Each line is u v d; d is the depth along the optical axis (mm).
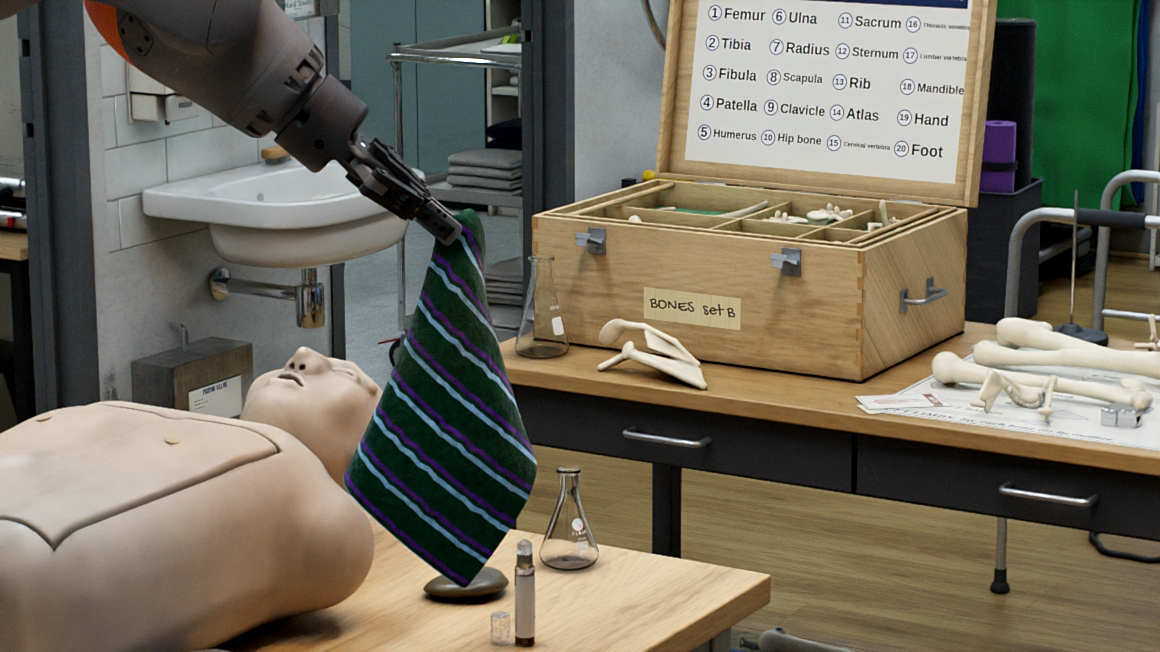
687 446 3968
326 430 2778
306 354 2816
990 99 7953
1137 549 5836
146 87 5223
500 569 2804
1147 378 4027
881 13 4394
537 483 6354
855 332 3988
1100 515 3692
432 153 9896
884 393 3944
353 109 2257
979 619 5382
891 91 4388
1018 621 5370
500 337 7214
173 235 5431
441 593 2691
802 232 4223
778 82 4491
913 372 4071
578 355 4186
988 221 7865
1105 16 8659
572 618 2649
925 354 4187
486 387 2308
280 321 5781
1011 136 7826
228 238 5245
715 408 3940
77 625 2310
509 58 7027
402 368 2317
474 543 2330
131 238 5317
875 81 4402
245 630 2555
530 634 2565
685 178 4549
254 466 2537
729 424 3968
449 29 9751
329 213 5192
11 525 2319
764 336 4069
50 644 2303
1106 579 5632
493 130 7415
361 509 2606
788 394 3939
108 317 5283
